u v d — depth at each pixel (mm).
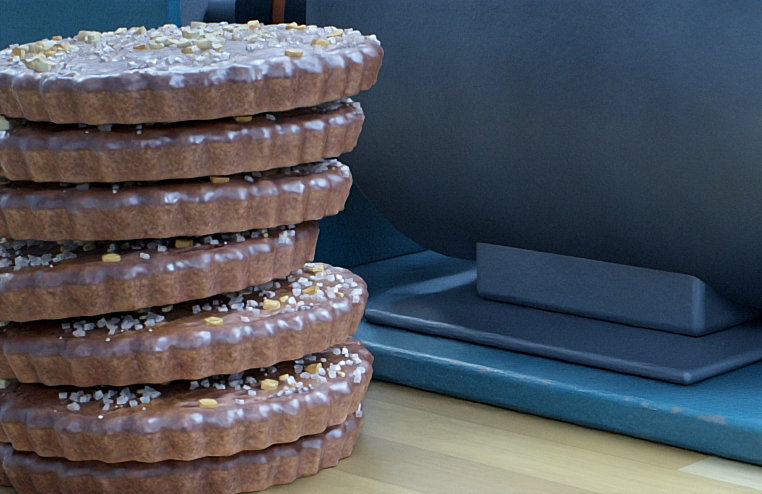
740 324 610
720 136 530
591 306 613
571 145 567
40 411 484
